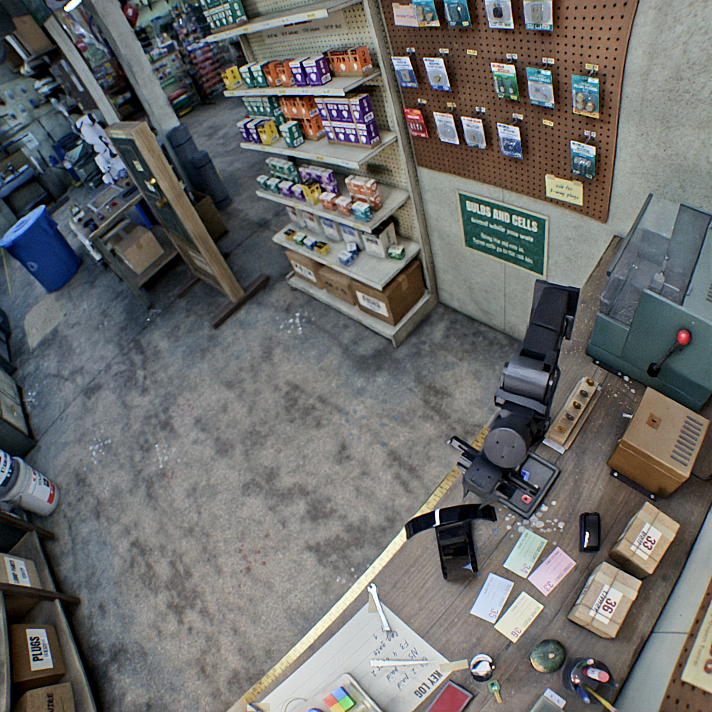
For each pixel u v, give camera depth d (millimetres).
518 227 1720
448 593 860
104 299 3725
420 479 1988
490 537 912
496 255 1948
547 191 1463
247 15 1707
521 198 1600
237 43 5791
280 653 1626
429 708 704
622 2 818
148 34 10253
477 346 2355
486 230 1874
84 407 2887
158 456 2439
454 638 796
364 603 889
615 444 952
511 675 715
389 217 2297
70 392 3045
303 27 1575
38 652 1519
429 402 2223
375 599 886
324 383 2462
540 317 666
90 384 3025
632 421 827
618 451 853
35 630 1590
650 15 812
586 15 884
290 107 1823
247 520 2064
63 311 3878
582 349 1135
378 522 1912
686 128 922
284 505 2071
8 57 5132
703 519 774
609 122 1072
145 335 3179
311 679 800
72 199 6354
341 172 2281
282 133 1878
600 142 1149
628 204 1252
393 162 1938
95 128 3079
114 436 2629
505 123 1364
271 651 1638
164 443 2487
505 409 582
